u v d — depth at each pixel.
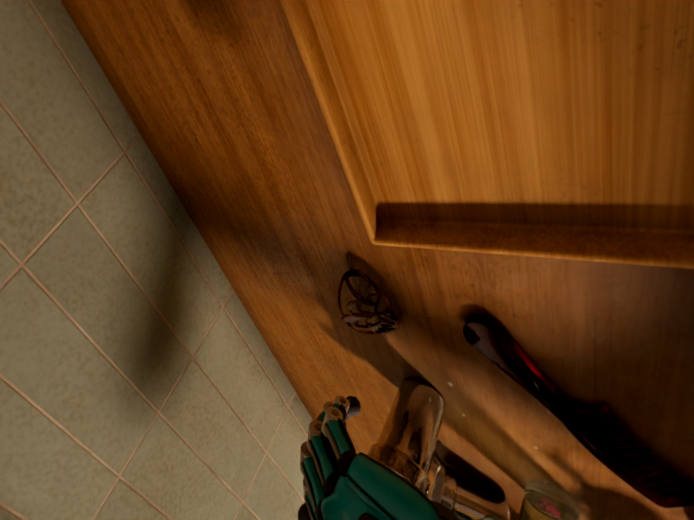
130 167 0.441
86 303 0.416
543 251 0.241
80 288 0.410
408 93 0.243
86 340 0.418
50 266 0.387
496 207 0.259
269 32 0.276
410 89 0.241
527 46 0.194
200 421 0.541
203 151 0.404
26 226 0.368
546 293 0.287
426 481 0.406
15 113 0.355
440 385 0.437
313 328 0.513
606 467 0.372
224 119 0.357
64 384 0.404
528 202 0.245
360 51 0.243
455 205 0.275
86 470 0.427
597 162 0.210
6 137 0.351
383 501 0.173
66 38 0.382
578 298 0.275
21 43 0.354
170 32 0.326
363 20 0.230
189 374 0.522
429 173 0.270
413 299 0.372
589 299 0.271
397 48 0.229
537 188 0.236
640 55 0.174
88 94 0.402
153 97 0.392
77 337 0.411
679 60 0.168
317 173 0.337
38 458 0.390
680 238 0.207
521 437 0.416
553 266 0.271
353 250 0.374
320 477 0.197
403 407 0.437
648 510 0.378
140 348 0.467
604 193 0.217
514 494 0.502
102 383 0.435
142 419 0.475
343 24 0.238
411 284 0.360
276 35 0.275
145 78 0.380
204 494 0.555
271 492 0.663
